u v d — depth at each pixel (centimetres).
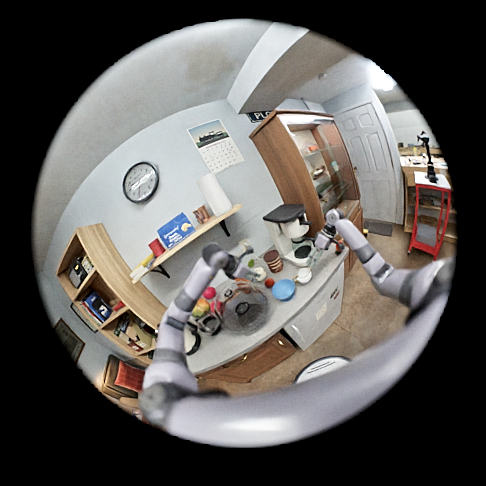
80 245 37.1
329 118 71.1
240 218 94.7
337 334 74.3
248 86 46.8
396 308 45.8
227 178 85.8
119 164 51.7
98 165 42.1
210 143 75.2
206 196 64.9
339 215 37.9
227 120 75.5
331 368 39.8
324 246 44.2
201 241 86.6
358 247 31.7
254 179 93.5
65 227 31.2
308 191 75.0
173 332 25.4
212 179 61.9
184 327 32.1
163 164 66.7
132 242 66.5
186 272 85.5
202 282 33.6
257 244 103.9
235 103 67.5
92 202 46.0
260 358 55.7
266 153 84.5
